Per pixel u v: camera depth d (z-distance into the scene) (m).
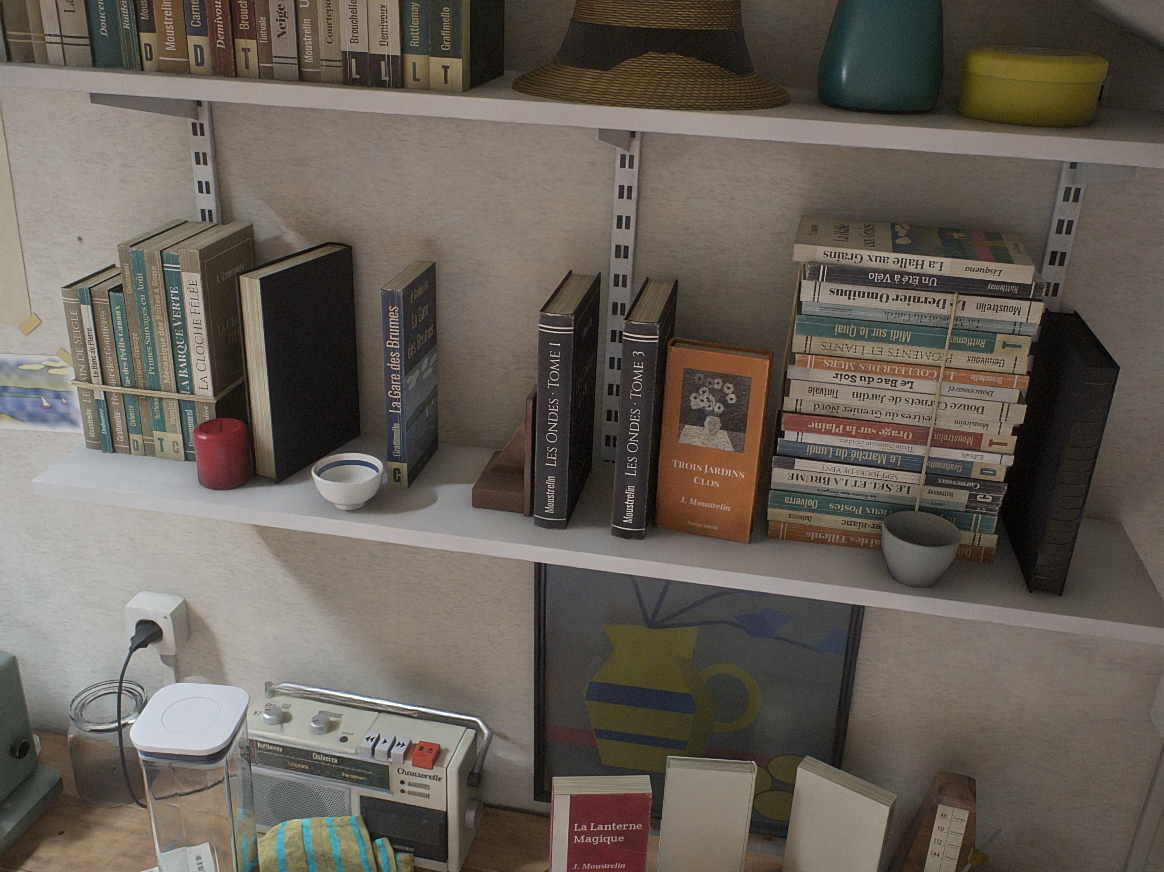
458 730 1.422
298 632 1.503
